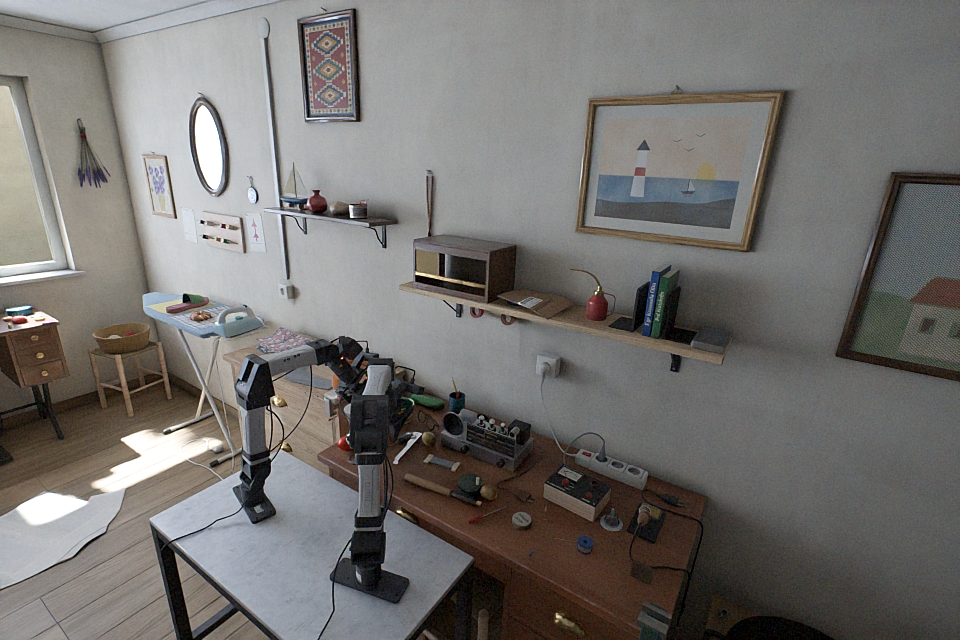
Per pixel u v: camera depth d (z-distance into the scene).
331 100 1.984
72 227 3.054
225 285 2.862
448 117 1.694
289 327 2.591
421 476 1.535
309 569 1.225
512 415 1.871
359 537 1.149
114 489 2.498
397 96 1.797
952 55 0.981
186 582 1.977
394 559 1.266
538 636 1.285
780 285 1.253
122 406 3.305
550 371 1.674
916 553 1.233
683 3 1.218
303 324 2.510
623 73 1.338
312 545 1.301
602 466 1.572
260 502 1.438
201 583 1.975
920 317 1.107
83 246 3.123
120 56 2.881
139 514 2.334
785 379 1.302
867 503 1.267
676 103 1.272
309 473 1.596
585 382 1.651
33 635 1.738
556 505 1.429
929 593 1.238
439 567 1.247
